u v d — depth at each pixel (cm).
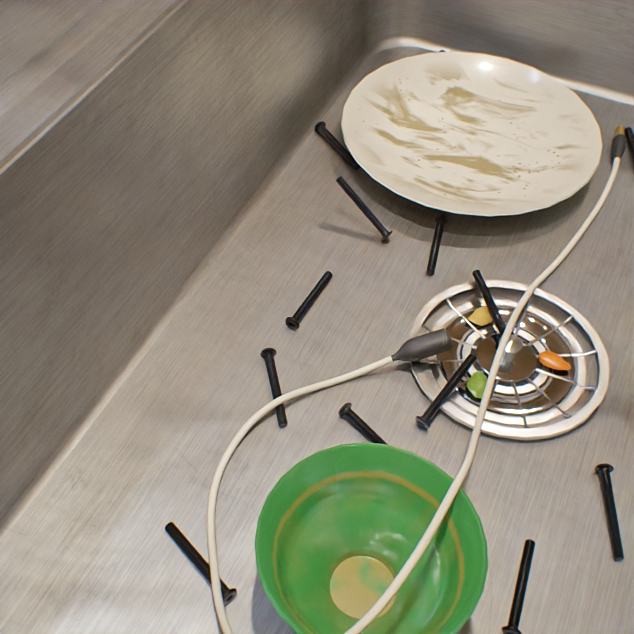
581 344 60.5
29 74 45.3
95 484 52.1
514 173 70.9
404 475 48.1
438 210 68.6
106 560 49.1
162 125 52.8
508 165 71.6
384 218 67.8
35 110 43.7
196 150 57.6
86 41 47.6
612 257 66.0
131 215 52.6
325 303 61.9
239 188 65.6
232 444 53.6
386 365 58.6
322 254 65.0
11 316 45.0
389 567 48.9
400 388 57.4
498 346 59.6
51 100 44.3
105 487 52.0
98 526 50.4
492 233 67.2
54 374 50.3
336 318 61.1
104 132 47.6
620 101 78.6
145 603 47.6
